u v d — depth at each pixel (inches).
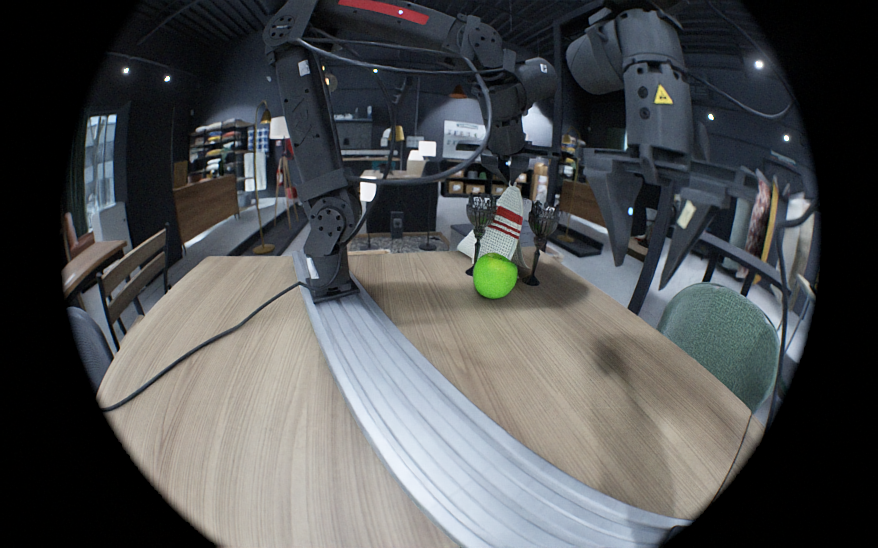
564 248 30.99
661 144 3.87
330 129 10.60
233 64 138.54
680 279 77.71
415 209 115.49
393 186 109.21
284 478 3.46
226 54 129.74
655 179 4.52
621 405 6.49
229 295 11.82
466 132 232.17
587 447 5.12
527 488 3.55
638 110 4.22
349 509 3.18
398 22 8.46
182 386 4.43
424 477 4.21
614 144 21.30
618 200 6.04
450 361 10.04
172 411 2.95
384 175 10.23
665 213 15.66
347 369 7.88
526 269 19.84
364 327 10.14
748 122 47.74
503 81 10.24
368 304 11.91
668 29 2.46
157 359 4.53
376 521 2.96
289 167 196.79
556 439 5.81
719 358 8.89
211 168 155.71
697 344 12.08
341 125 198.41
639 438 4.55
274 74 160.84
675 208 122.14
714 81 69.06
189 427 2.98
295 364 8.46
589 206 26.22
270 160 188.48
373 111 203.09
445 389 7.30
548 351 10.53
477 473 4.33
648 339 10.12
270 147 184.54
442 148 232.10
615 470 3.70
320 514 2.68
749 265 20.65
